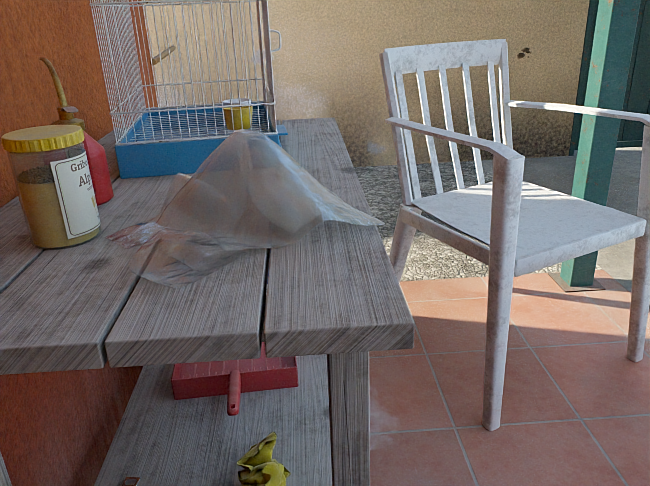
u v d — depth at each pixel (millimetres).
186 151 860
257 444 894
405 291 1918
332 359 535
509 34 3162
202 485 889
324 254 571
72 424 969
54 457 896
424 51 1517
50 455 883
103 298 500
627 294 1841
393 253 1579
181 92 3188
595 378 1444
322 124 1198
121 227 665
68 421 954
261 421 1021
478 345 1602
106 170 750
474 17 3116
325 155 948
